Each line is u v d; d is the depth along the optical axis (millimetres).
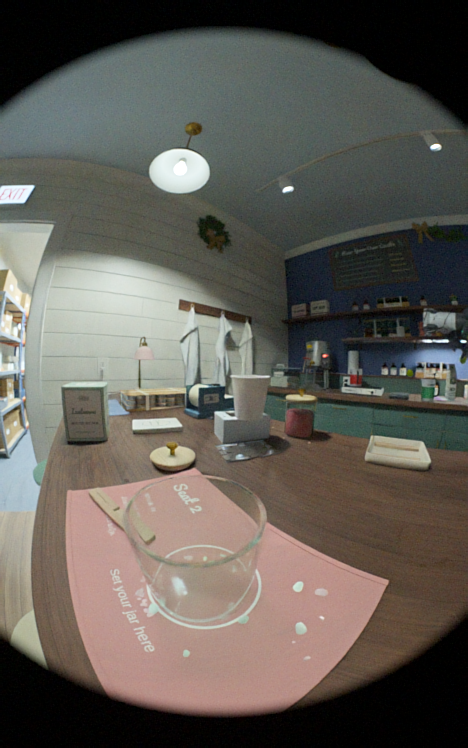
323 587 71
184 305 1394
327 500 193
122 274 1086
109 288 1042
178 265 1352
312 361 1612
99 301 1010
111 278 1041
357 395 1238
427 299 1054
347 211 1229
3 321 1265
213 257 1563
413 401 866
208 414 627
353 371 1362
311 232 1723
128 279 1118
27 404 727
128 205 1013
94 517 142
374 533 114
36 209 571
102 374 1053
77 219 800
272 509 191
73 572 65
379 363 1505
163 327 1313
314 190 1088
